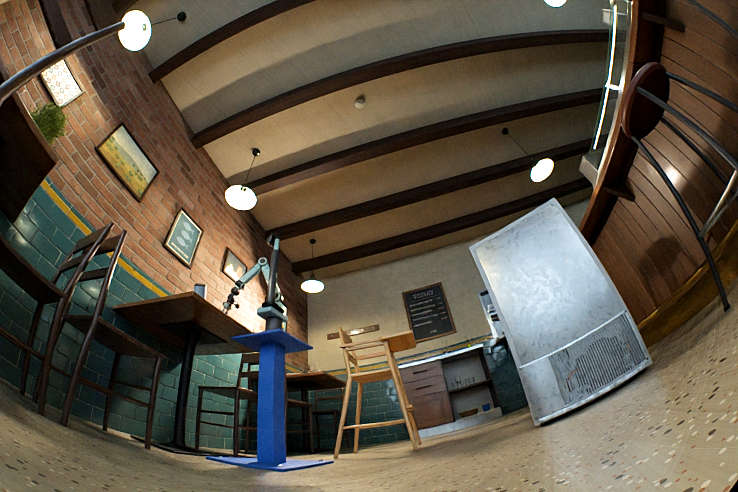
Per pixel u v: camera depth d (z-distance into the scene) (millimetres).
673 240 875
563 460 235
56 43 251
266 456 886
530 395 713
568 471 185
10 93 170
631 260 1288
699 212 656
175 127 2209
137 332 1293
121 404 930
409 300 3854
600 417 356
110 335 754
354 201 3445
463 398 2684
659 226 989
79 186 1113
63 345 739
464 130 2704
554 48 2180
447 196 3561
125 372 1072
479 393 2661
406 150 2995
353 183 3244
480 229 4154
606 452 170
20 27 471
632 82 550
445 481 375
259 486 430
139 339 1287
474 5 1922
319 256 4138
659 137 866
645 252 1139
